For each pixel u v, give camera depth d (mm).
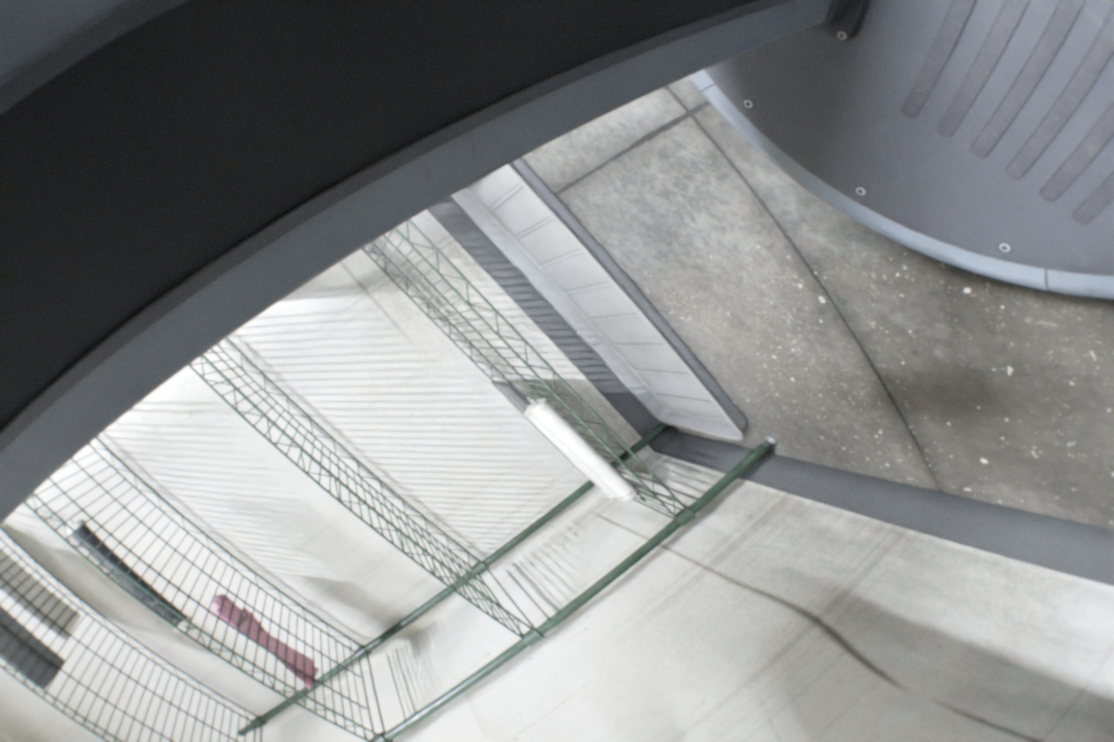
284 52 96
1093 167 193
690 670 864
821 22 226
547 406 1121
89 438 138
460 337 1427
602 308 1345
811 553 957
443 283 1401
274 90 102
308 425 1312
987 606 642
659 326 1153
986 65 195
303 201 134
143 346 131
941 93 228
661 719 795
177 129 94
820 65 267
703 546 1154
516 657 1138
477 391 1453
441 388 1420
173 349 140
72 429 130
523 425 1503
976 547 737
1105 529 596
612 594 1173
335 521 1348
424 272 1382
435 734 1015
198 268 126
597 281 1244
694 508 1170
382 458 1380
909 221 314
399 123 134
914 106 246
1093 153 186
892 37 221
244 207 122
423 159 151
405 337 1379
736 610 937
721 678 813
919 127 256
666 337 1159
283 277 151
